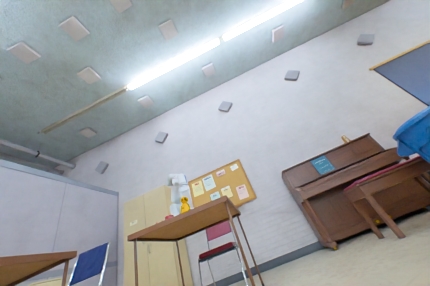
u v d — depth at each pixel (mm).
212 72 4301
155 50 3549
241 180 3282
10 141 4108
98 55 3297
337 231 2225
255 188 3145
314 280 1241
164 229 1514
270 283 1672
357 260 1299
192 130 4273
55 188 2820
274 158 3307
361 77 3577
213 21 3469
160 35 3365
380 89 3332
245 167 3396
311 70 4056
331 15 4192
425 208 2265
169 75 4077
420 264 845
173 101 4707
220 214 1764
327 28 4444
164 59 3749
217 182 3408
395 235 1574
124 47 3330
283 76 4227
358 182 1673
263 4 3516
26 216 2331
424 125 1283
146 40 3356
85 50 3170
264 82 4319
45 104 3696
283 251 2582
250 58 4416
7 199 2230
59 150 4782
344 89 3562
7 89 3260
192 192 3466
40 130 4131
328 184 2274
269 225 2798
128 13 2952
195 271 2800
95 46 3170
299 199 2505
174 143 4246
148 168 4115
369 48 3863
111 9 2843
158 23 3201
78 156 5131
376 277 896
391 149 2253
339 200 2374
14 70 3068
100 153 4898
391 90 3258
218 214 1734
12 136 4026
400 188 2239
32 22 2671
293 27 4122
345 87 3577
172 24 3224
